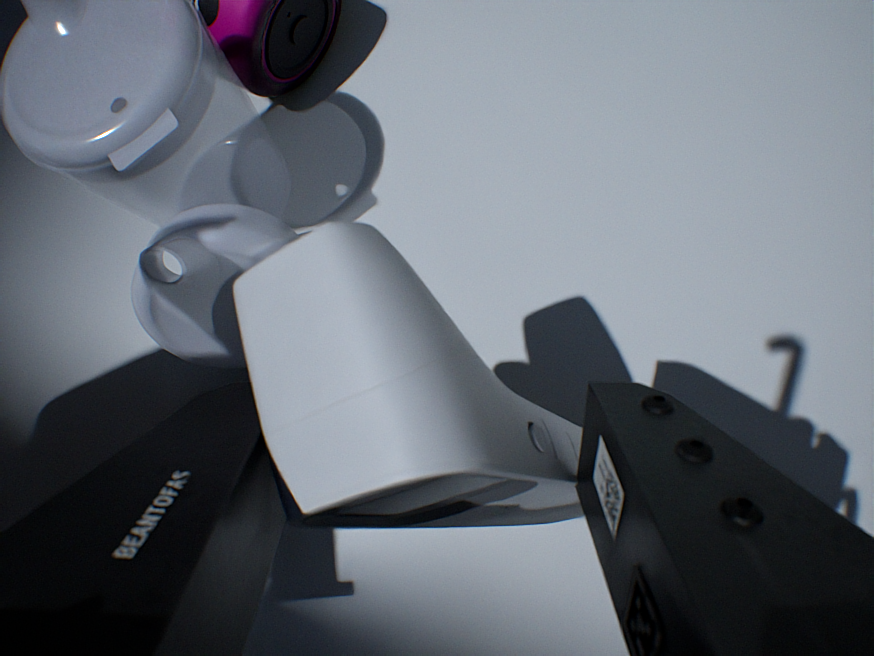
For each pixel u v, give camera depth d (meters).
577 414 0.245
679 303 0.249
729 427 0.238
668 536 0.075
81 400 0.268
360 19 0.292
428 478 0.085
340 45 0.290
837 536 0.074
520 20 0.283
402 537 0.242
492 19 0.285
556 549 0.235
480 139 0.273
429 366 0.089
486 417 0.096
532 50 0.279
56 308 0.278
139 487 0.083
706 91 0.267
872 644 0.058
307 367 0.090
